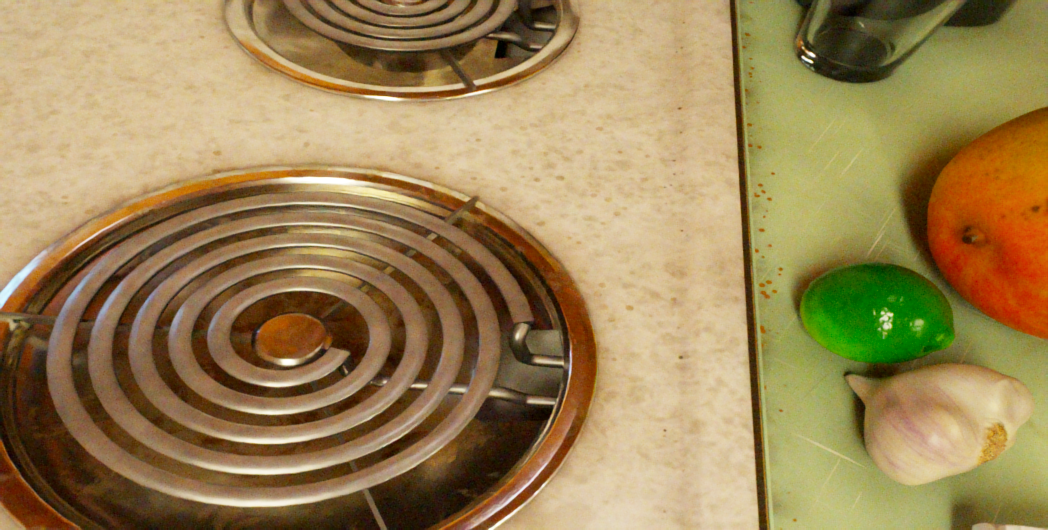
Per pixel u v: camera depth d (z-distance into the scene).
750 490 0.334
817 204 0.446
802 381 0.380
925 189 0.459
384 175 0.420
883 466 0.329
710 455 0.342
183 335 0.346
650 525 0.328
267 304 0.410
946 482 0.357
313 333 0.354
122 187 0.406
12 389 0.347
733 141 0.452
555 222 0.415
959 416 0.317
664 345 0.378
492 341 0.356
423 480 0.349
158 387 0.331
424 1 0.493
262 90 0.453
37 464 0.330
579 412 0.351
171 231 0.376
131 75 0.452
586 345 0.370
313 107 0.449
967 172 0.368
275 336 0.351
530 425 0.359
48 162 0.412
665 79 0.485
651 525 0.328
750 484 0.336
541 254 0.398
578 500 0.332
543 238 0.409
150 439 0.318
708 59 0.490
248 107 0.445
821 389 0.379
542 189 0.427
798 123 0.482
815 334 0.369
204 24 0.481
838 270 0.367
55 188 0.403
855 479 0.354
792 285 0.412
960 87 0.513
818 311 0.362
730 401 0.357
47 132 0.423
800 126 0.481
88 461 0.339
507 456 0.350
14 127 0.424
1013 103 0.508
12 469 0.318
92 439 0.317
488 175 0.430
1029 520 0.350
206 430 0.322
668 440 0.350
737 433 0.349
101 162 0.415
